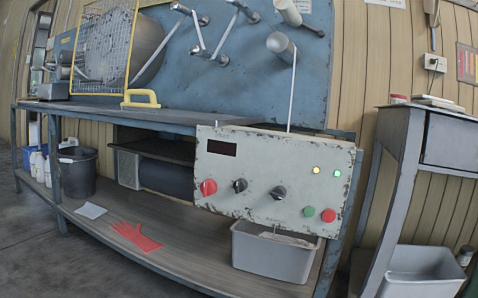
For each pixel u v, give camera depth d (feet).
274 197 2.059
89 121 5.847
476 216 2.951
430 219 3.336
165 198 4.950
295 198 2.072
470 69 2.769
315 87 3.176
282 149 2.063
